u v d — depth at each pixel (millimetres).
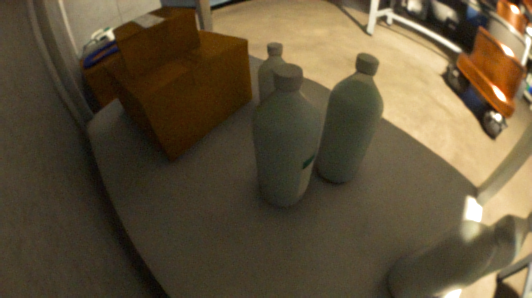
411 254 240
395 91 842
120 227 399
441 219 315
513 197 414
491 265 123
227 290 281
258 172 330
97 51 741
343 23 1446
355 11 1793
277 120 235
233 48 407
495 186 262
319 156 384
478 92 678
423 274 177
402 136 459
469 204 319
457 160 584
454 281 122
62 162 273
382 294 252
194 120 431
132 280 254
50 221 142
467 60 660
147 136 494
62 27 946
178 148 435
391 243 307
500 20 307
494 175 270
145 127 431
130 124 530
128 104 433
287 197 338
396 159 418
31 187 131
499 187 251
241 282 290
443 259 149
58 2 915
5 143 94
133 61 335
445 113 753
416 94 836
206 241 334
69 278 113
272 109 236
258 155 287
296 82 210
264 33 1260
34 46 250
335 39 1197
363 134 286
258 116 251
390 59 1055
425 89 869
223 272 300
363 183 388
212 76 405
